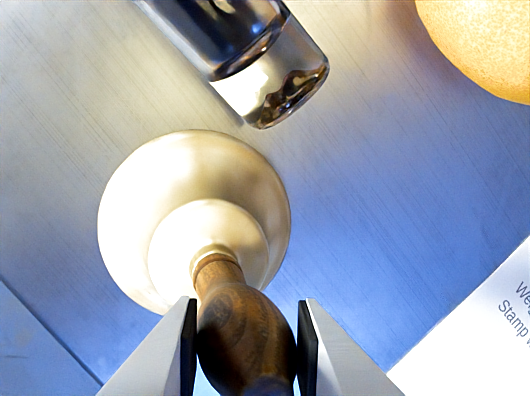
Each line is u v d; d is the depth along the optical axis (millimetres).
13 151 299
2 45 289
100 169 307
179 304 184
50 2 290
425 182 335
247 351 173
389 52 320
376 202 332
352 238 333
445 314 350
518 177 343
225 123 313
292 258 330
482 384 360
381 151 328
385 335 346
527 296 355
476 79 290
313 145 322
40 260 309
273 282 330
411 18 319
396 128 327
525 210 347
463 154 336
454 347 353
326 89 318
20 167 300
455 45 279
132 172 301
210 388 335
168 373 134
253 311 187
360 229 333
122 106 303
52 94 297
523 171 343
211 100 310
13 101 295
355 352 149
